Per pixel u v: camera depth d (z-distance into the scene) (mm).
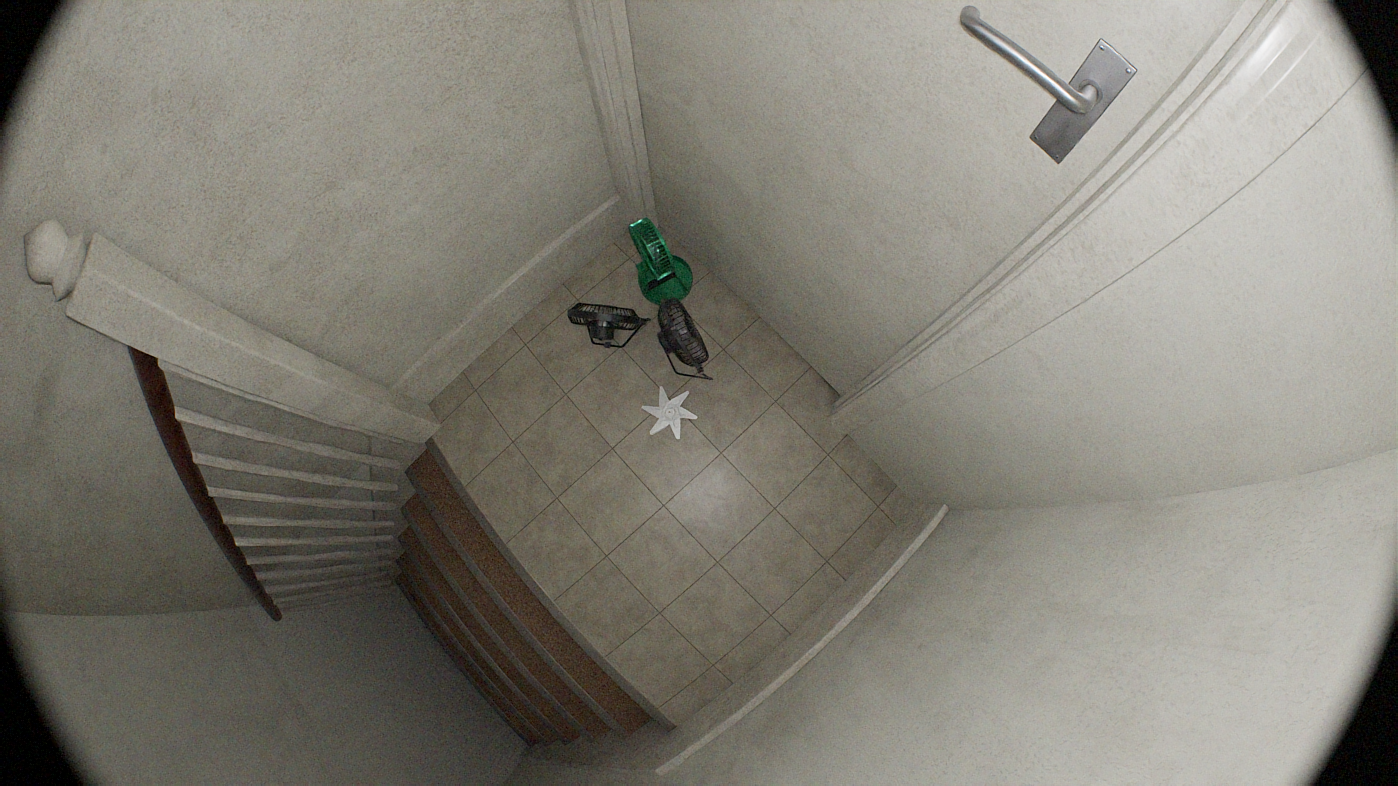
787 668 849
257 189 425
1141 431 346
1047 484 564
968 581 639
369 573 1552
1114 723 198
